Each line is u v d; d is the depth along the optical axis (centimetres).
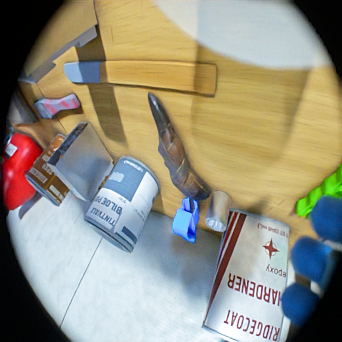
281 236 24.4
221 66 14.1
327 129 13.2
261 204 24.8
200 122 19.3
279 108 14.3
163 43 14.8
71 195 57.7
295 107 13.5
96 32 16.5
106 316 34.4
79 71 21.0
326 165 15.6
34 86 29.4
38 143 54.8
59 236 48.8
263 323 18.8
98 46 17.7
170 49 14.9
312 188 18.4
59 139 38.1
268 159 18.7
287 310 5.7
